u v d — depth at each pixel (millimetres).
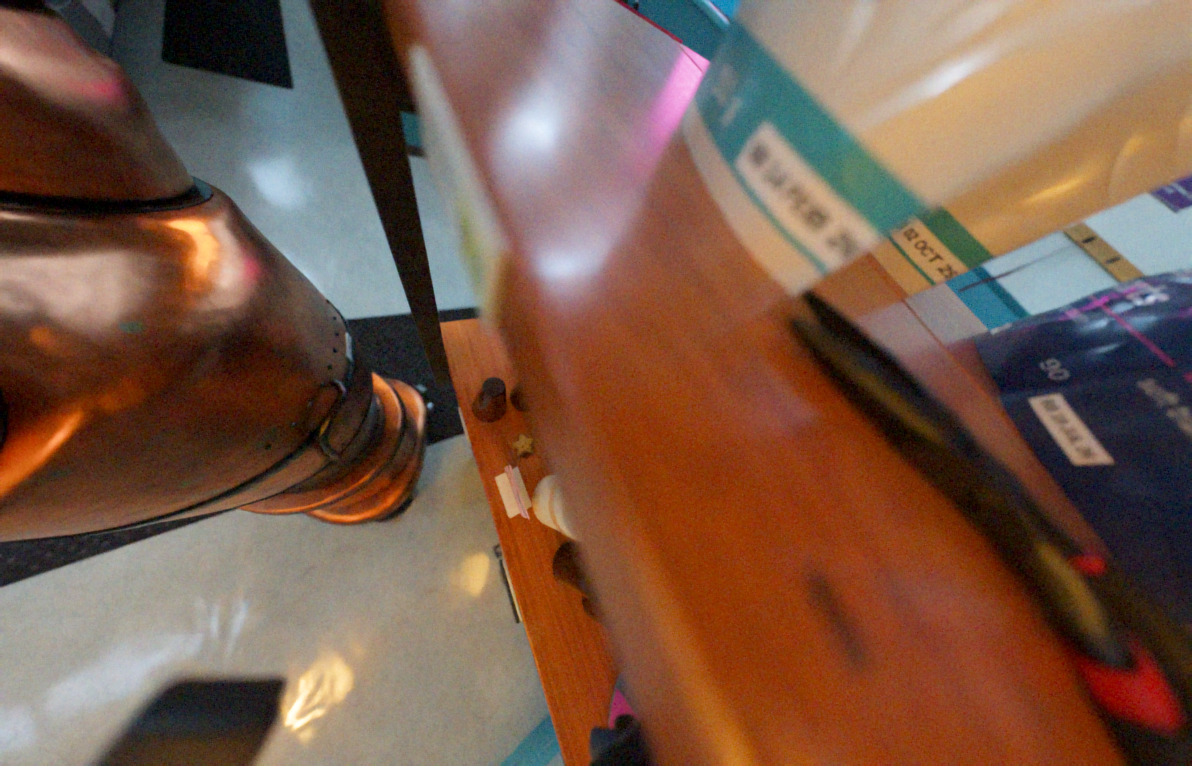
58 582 678
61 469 171
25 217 181
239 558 810
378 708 796
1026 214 120
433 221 1634
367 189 1543
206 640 729
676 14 1381
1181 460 93
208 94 1403
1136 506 100
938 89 51
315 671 779
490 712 881
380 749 767
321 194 1417
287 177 1382
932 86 51
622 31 151
